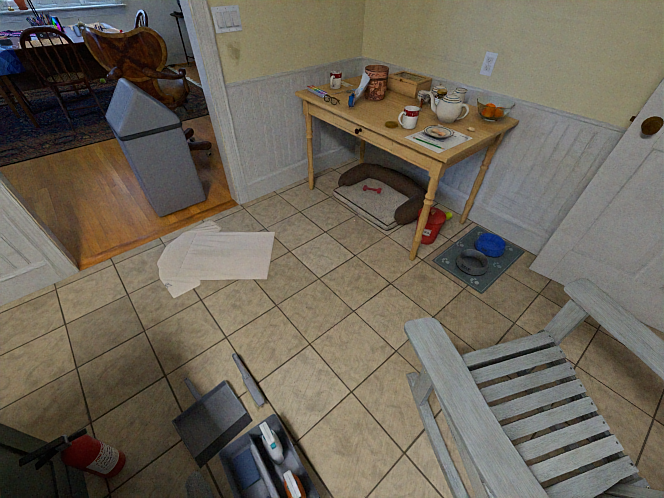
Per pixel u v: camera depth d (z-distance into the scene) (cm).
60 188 252.3
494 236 207.4
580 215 157.0
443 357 91.5
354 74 242.8
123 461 116.5
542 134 168.9
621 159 135.0
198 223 221.9
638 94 134.7
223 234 212.6
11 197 147.3
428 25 189.5
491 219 214.6
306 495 110.8
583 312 106.4
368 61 234.1
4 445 88.3
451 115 161.8
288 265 192.9
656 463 119.4
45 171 271.4
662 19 120.6
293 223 223.1
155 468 116.6
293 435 125.1
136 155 191.5
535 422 103.7
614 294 165.9
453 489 109.8
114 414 129.9
